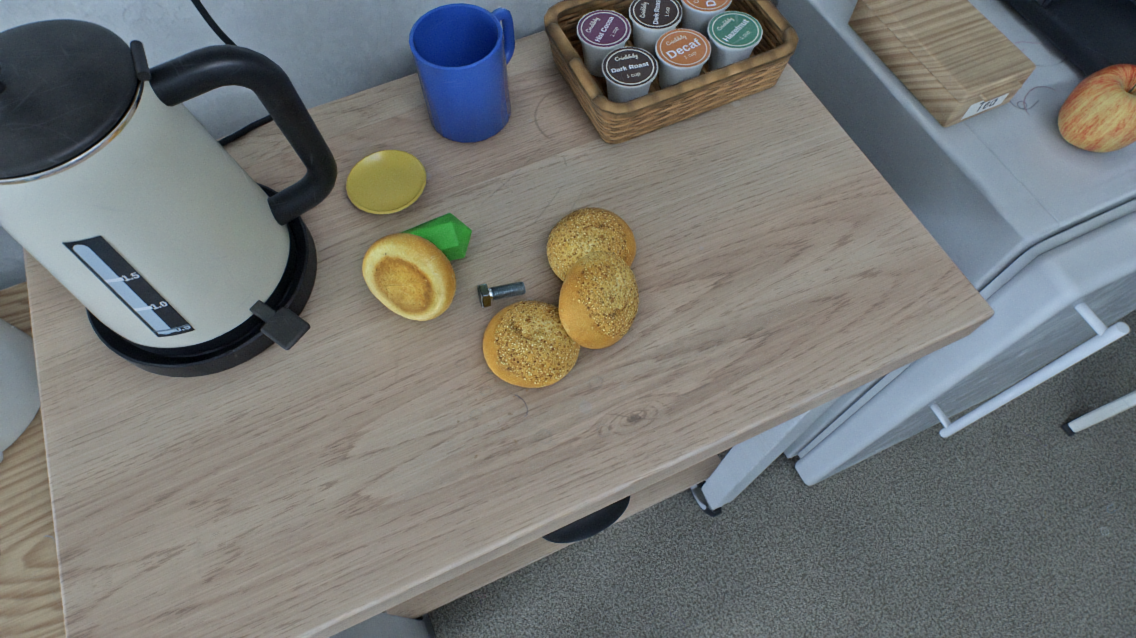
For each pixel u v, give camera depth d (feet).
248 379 1.765
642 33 2.127
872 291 1.853
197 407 1.733
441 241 1.823
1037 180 2.170
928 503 4.411
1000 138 2.248
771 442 2.786
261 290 1.714
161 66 1.339
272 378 1.766
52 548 1.995
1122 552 4.259
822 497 4.438
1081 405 4.689
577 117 2.145
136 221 1.360
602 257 1.689
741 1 2.199
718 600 4.171
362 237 1.956
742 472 3.262
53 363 1.794
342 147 2.105
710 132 2.110
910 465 4.522
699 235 1.942
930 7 2.295
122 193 1.306
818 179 2.023
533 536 1.653
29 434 2.151
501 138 2.112
